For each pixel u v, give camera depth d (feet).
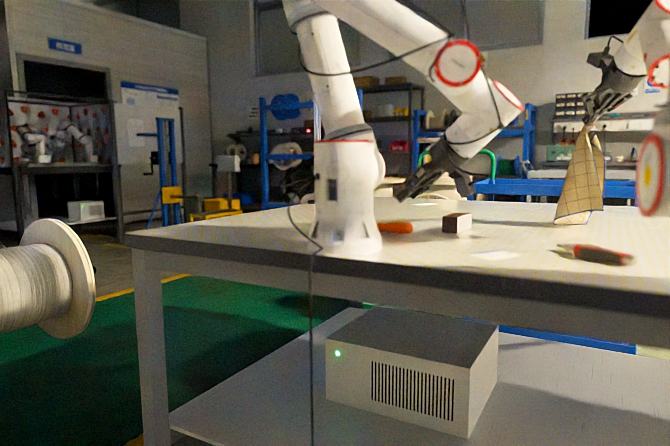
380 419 4.204
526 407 4.390
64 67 30.947
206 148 26.249
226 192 26.480
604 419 4.188
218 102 25.963
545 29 17.680
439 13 20.039
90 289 4.896
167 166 16.540
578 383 4.844
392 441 3.881
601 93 3.570
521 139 18.553
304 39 3.391
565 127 16.807
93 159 17.270
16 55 17.742
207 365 7.074
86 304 4.922
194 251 3.482
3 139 14.978
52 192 30.484
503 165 17.898
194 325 8.754
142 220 22.956
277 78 23.856
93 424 5.544
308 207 5.682
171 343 7.919
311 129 21.093
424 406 4.055
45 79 29.979
